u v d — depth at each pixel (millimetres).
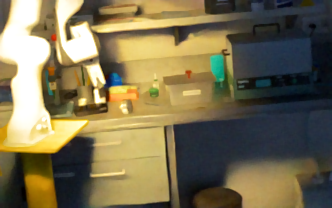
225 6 3559
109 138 3279
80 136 3270
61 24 3125
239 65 3302
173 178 3371
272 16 3800
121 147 3292
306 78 3315
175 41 3742
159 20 3498
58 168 3302
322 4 3797
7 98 3403
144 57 3821
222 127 3938
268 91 3316
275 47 3290
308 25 3811
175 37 3695
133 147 3295
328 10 3807
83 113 3318
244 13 3510
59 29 3134
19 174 3455
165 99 3478
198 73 3485
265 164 4003
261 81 3316
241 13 3509
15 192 3476
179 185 4009
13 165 3442
